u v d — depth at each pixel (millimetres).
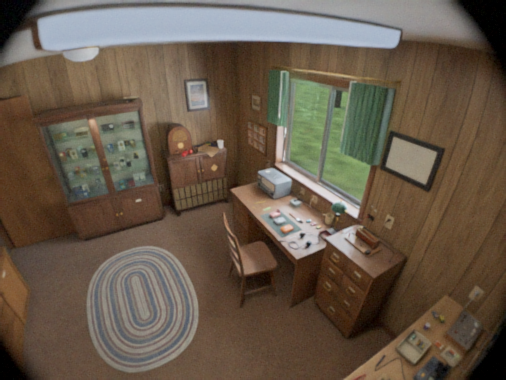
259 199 2979
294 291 2419
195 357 2116
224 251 3283
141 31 537
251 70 3320
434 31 823
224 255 3217
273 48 2778
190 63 3393
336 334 2290
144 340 2227
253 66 3251
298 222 2587
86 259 3122
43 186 3077
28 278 2790
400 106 1679
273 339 2266
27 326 2231
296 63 2515
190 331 2324
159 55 3161
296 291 2438
